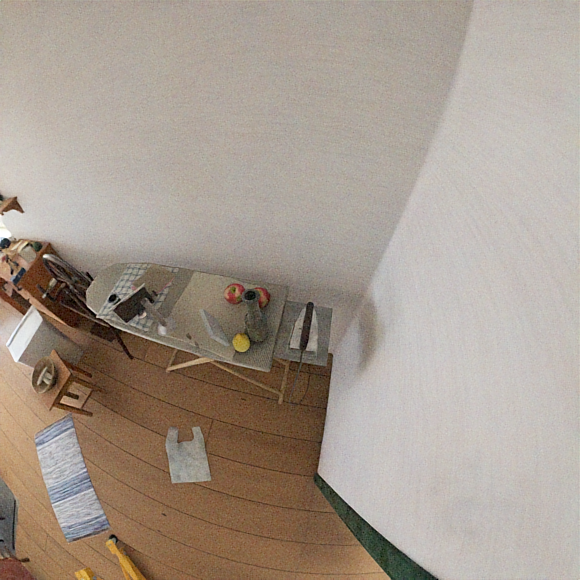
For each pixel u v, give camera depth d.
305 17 0.254
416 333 0.479
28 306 1.539
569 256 0.124
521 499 0.099
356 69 0.339
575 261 0.116
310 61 0.341
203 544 0.795
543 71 0.087
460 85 0.284
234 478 1.094
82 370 1.234
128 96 0.405
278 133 0.505
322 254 0.848
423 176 0.508
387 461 0.432
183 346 0.734
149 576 0.548
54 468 0.814
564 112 0.087
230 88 0.411
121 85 0.371
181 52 0.321
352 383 0.942
